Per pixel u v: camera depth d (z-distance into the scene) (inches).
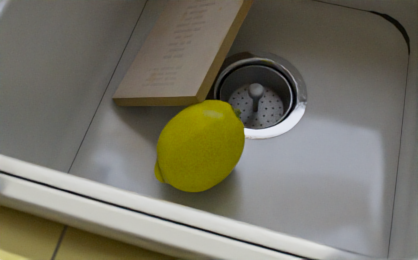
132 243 14.28
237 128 21.88
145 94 24.25
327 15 28.44
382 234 21.91
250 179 23.69
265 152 24.38
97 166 24.17
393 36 27.49
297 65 26.94
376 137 24.55
